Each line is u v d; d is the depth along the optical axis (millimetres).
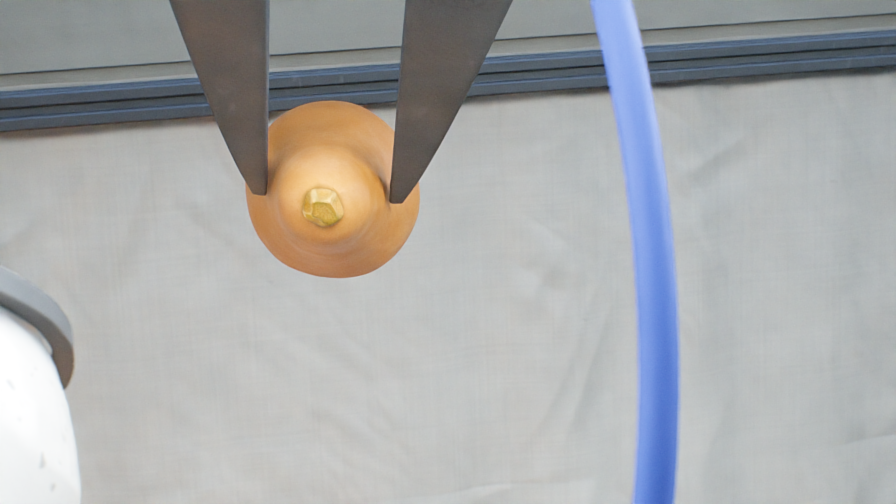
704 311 1102
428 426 1079
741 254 1109
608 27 231
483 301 1075
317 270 660
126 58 1031
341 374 1061
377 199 617
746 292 1115
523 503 1107
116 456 1042
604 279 1087
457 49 572
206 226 1025
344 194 589
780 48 1046
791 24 1136
